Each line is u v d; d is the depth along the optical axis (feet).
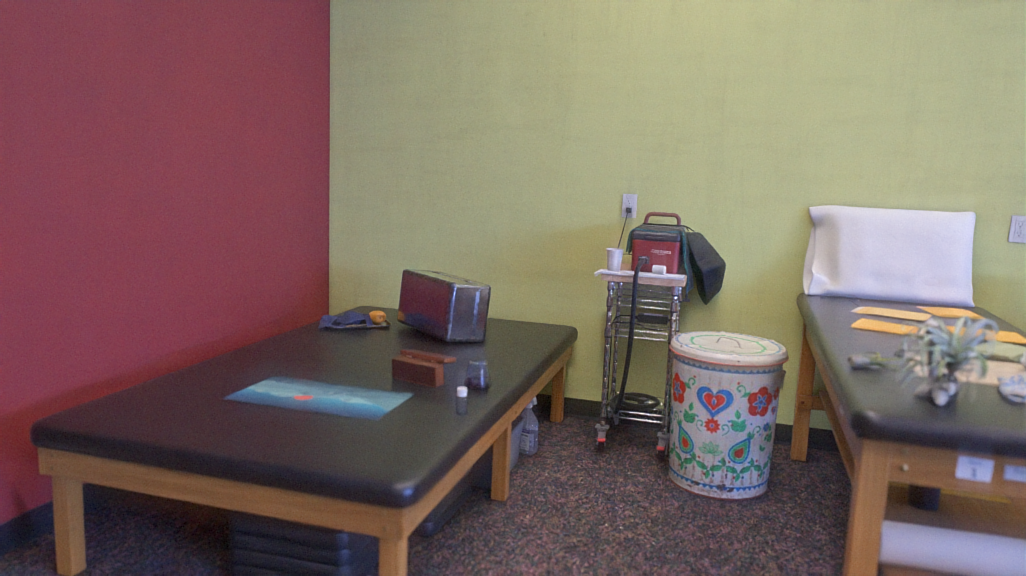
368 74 13.306
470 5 12.636
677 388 10.304
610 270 11.195
